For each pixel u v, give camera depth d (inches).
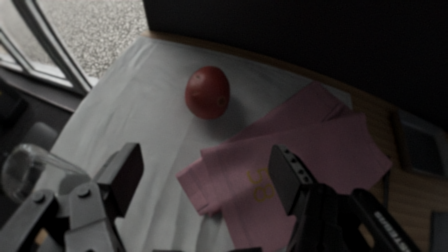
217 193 8.18
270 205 8.46
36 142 23.45
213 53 13.50
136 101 10.71
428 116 12.96
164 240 7.27
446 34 6.88
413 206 9.03
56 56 32.64
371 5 8.11
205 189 8.53
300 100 11.67
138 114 10.28
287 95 12.20
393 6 7.51
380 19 8.55
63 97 47.14
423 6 6.51
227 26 12.81
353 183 9.46
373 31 9.41
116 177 2.58
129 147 3.36
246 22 12.11
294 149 9.66
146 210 7.81
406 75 10.86
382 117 12.60
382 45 9.91
